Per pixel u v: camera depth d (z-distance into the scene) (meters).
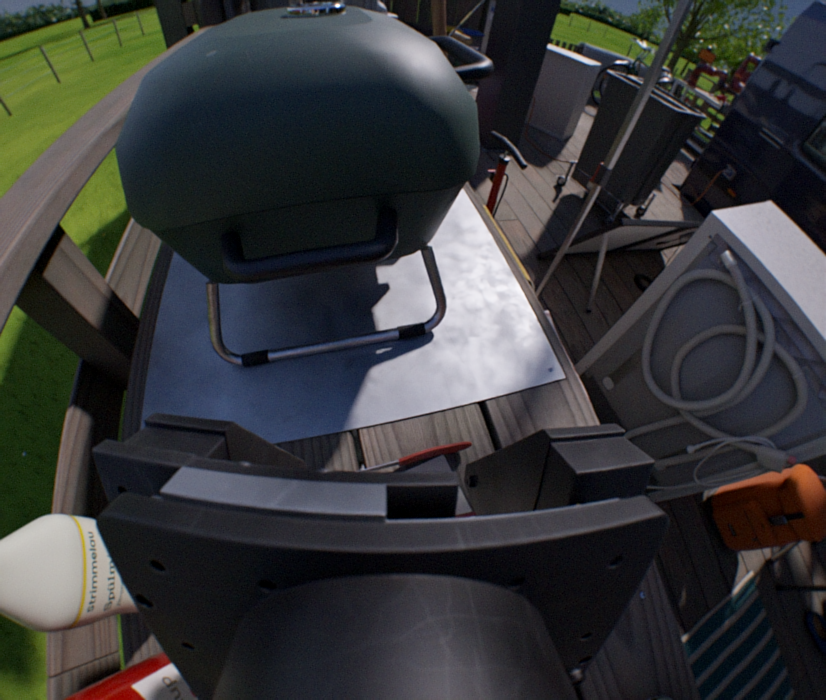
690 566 0.915
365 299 0.387
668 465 0.869
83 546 0.122
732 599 0.827
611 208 1.885
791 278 0.507
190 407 0.289
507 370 0.358
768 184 1.726
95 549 0.130
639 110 0.716
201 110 0.145
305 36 0.161
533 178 2.182
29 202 0.187
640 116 1.419
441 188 0.228
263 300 0.370
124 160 0.146
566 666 0.056
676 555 0.941
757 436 0.579
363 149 0.189
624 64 3.228
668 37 0.538
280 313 0.363
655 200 2.378
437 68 0.185
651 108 1.342
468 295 0.408
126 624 0.171
